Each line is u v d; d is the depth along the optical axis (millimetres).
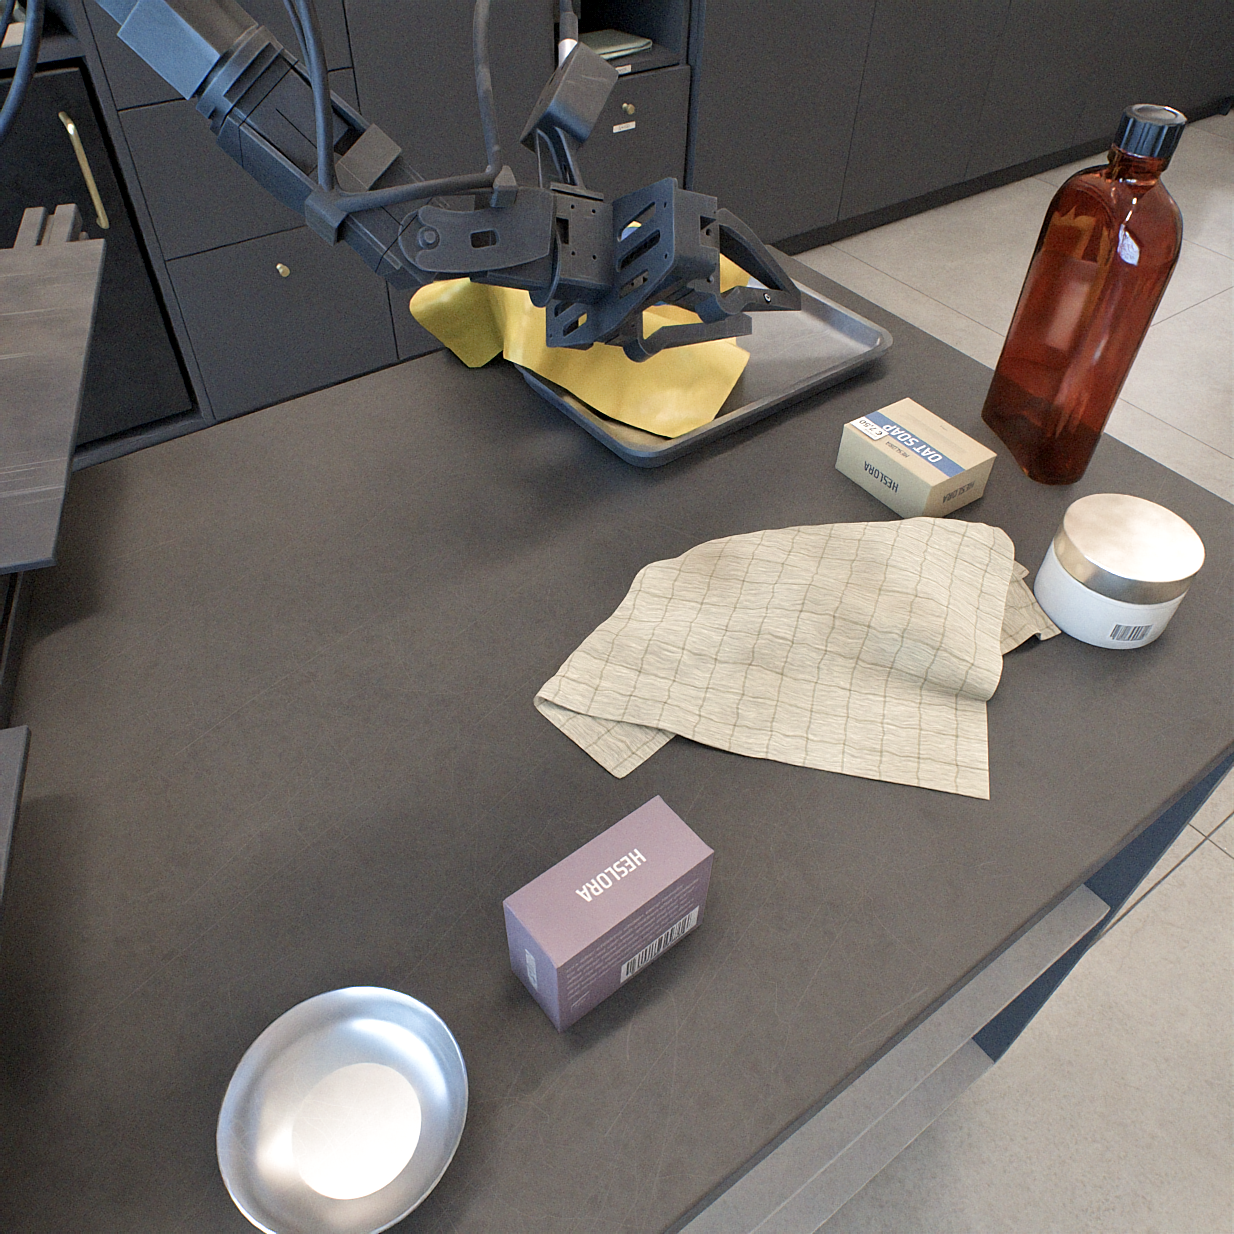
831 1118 695
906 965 400
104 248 736
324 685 498
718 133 2182
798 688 500
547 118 490
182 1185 337
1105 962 1245
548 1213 334
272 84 417
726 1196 658
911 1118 1015
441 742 474
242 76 408
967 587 541
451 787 456
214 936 402
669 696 492
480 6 444
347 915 410
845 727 485
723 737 478
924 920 414
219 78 402
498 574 558
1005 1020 1009
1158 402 2171
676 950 403
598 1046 374
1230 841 1376
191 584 547
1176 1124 1109
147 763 461
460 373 706
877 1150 992
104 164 1505
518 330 615
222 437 645
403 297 1955
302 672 503
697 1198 339
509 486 615
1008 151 2857
